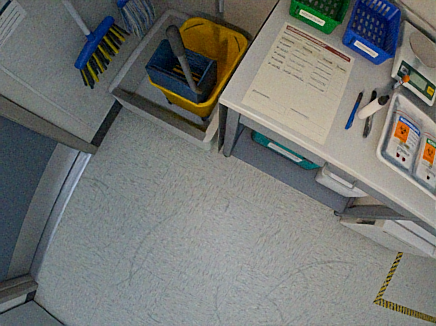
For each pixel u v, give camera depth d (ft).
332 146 2.055
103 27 2.977
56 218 4.777
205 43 4.658
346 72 2.160
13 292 3.621
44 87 2.846
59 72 2.983
